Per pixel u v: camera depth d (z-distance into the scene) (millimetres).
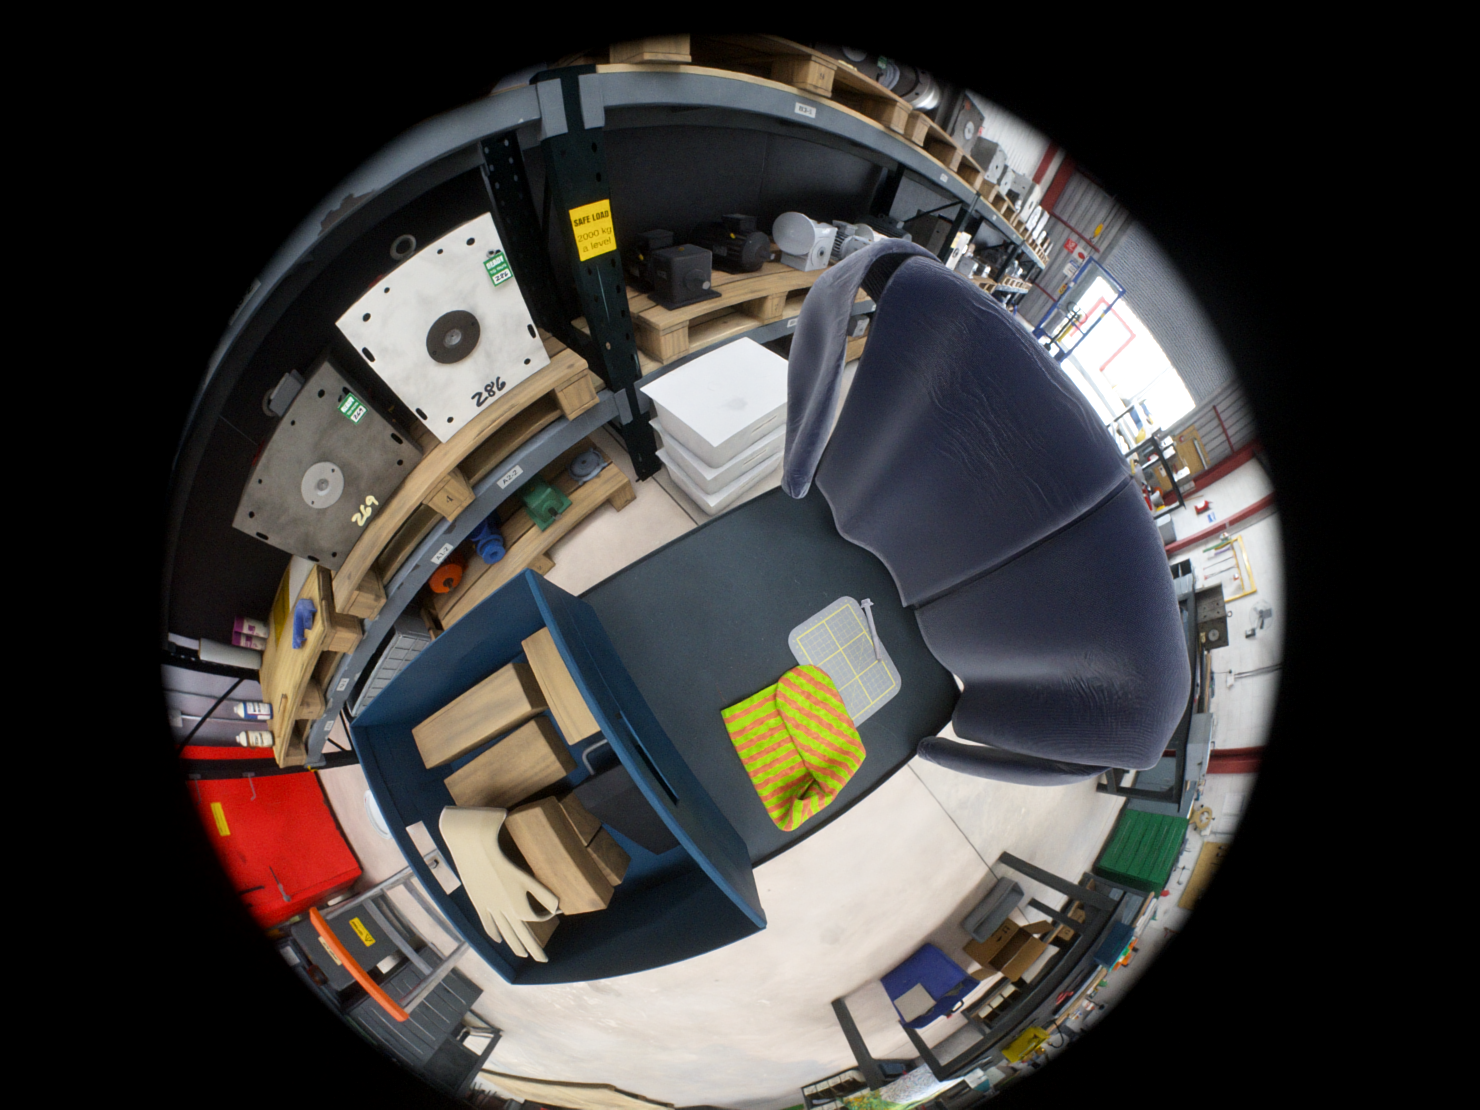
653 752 315
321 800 660
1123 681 119
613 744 239
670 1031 627
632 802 319
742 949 845
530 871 289
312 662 393
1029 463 164
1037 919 722
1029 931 544
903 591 418
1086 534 135
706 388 792
